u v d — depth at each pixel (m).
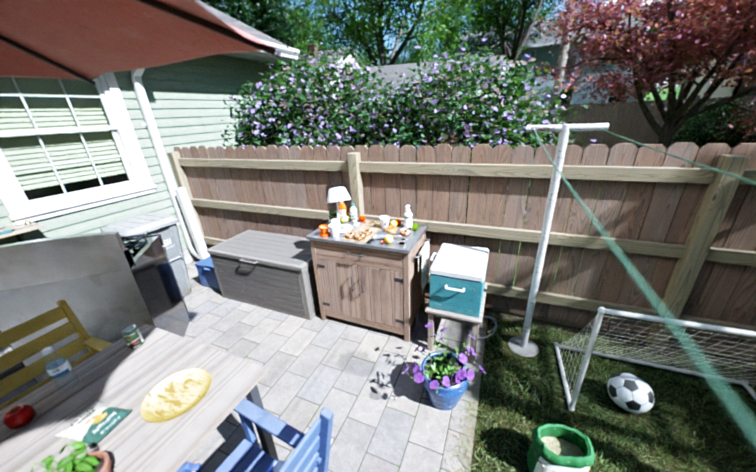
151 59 1.108
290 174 3.026
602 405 1.833
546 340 2.359
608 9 5.237
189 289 3.220
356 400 1.947
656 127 6.402
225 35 0.892
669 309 2.062
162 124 3.439
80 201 2.819
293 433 1.116
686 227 1.922
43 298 1.795
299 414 1.874
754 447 1.576
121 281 1.912
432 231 2.603
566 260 2.291
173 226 2.935
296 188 3.067
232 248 2.905
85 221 2.905
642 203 1.965
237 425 1.826
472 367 2.147
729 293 1.966
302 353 2.353
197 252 3.878
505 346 2.320
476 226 2.432
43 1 0.816
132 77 3.068
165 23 0.881
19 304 1.763
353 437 1.724
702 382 1.939
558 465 1.359
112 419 1.091
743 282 1.916
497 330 2.490
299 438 1.098
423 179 2.493
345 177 2.786
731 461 1.521
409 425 1.775
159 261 2.350
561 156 1.713
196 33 0.924
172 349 1.459
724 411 1.762
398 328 2.399
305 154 2.863
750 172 1.682
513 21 20.236
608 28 5.723
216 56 3.959
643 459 1.548
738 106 5.799
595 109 10.029
